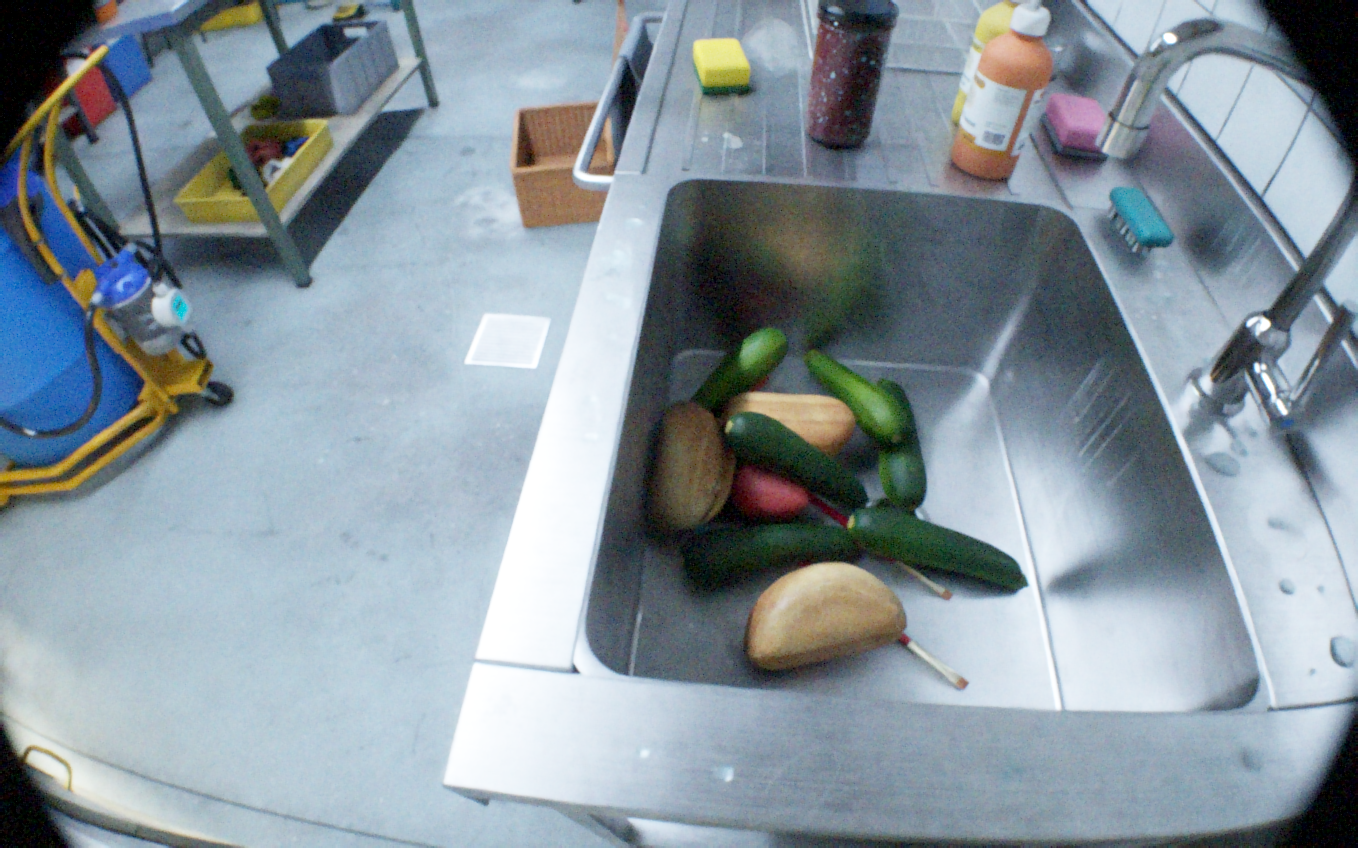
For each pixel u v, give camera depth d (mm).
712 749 333
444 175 2325
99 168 2547
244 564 1375
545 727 340
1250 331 419
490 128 2538
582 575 394
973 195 646
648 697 350
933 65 858
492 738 336
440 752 1146
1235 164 529
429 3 3547
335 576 1360
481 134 2509
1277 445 448
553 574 394
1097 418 571
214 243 2119
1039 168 692
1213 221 548
